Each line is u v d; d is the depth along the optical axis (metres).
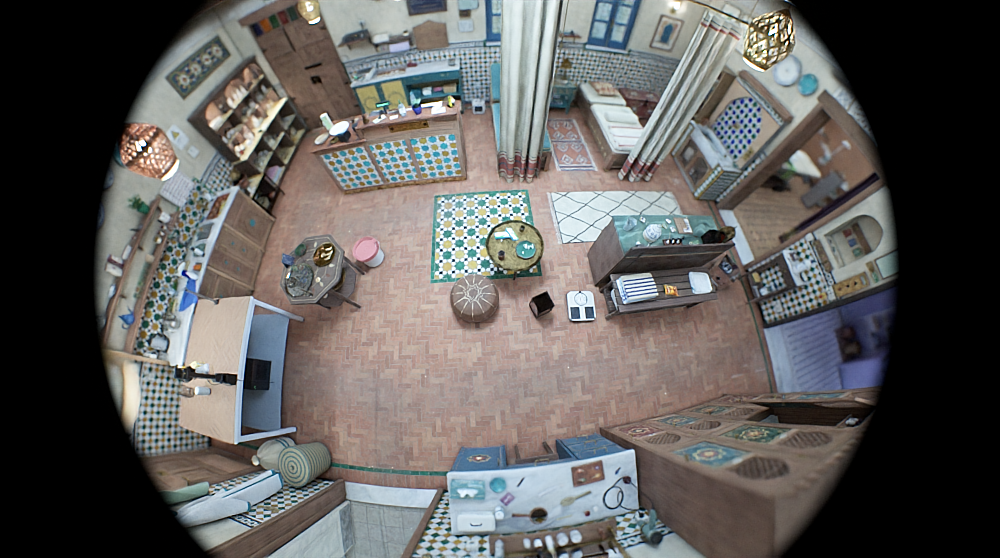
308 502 1.434
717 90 2.579
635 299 2.180
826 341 2.353
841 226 1.464
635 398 2.321
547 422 2.268
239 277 2.554
